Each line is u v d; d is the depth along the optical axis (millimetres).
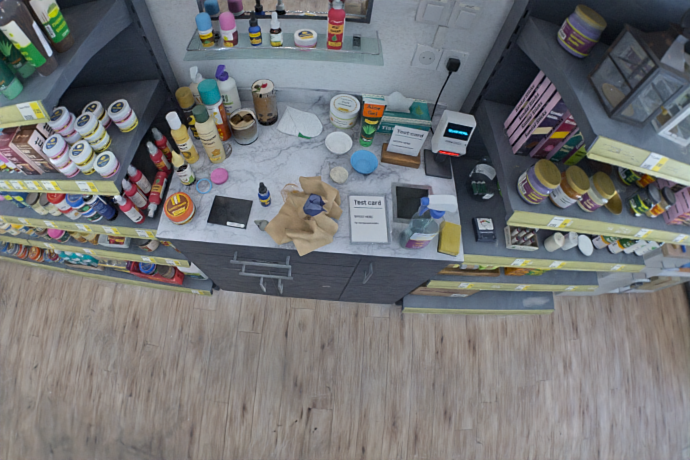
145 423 1434
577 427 1295
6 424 1363
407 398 1470
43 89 465
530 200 657
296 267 1079
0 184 762
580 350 1481
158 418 1447
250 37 769
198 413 1464
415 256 841
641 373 1358
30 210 1052
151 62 811
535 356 1500
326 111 1049
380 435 1401
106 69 826
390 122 946
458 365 1520
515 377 1465
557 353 1492
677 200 592
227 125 960
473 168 1068
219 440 1409
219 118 907
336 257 941
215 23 798
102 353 1581
